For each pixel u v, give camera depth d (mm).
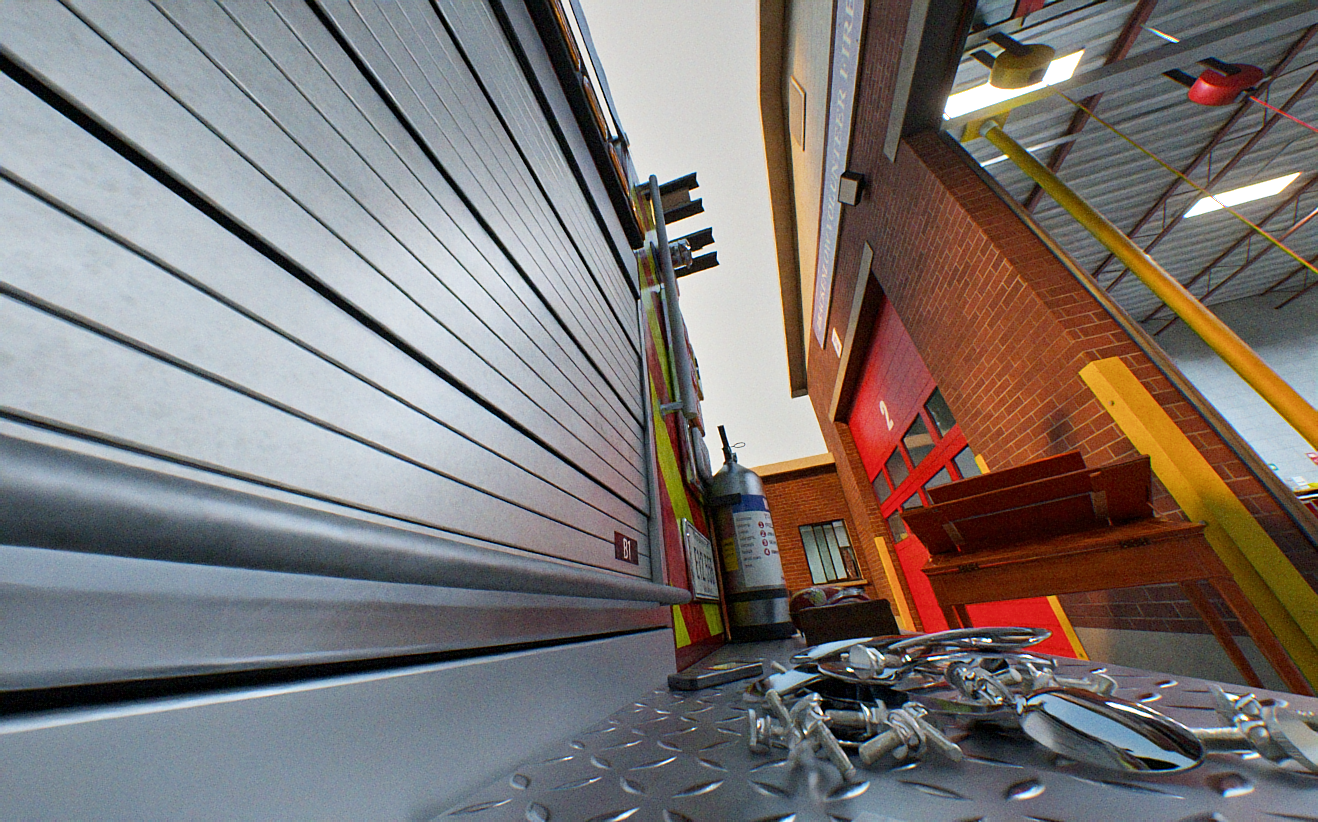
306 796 119
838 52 3225
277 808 112
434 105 295
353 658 142
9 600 76
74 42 115
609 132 1480
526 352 366
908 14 2283
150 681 99
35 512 58
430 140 281
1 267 98
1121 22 3070
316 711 128
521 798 166
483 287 320
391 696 154
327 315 189
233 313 150
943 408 7445
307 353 175
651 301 1055
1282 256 5646
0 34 101
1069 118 3740
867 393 5388
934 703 195
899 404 4381
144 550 71
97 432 109
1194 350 6414
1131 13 3019
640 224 927
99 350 113
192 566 104
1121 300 6355
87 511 63
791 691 226
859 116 3243
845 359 5332
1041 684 180
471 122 346
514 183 407
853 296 4478
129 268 123
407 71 271
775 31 4503
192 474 128
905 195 2855
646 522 633
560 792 170
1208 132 3915
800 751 169
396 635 158
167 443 123
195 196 359
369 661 156
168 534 73
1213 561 1076
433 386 249
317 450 170
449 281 278
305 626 128
